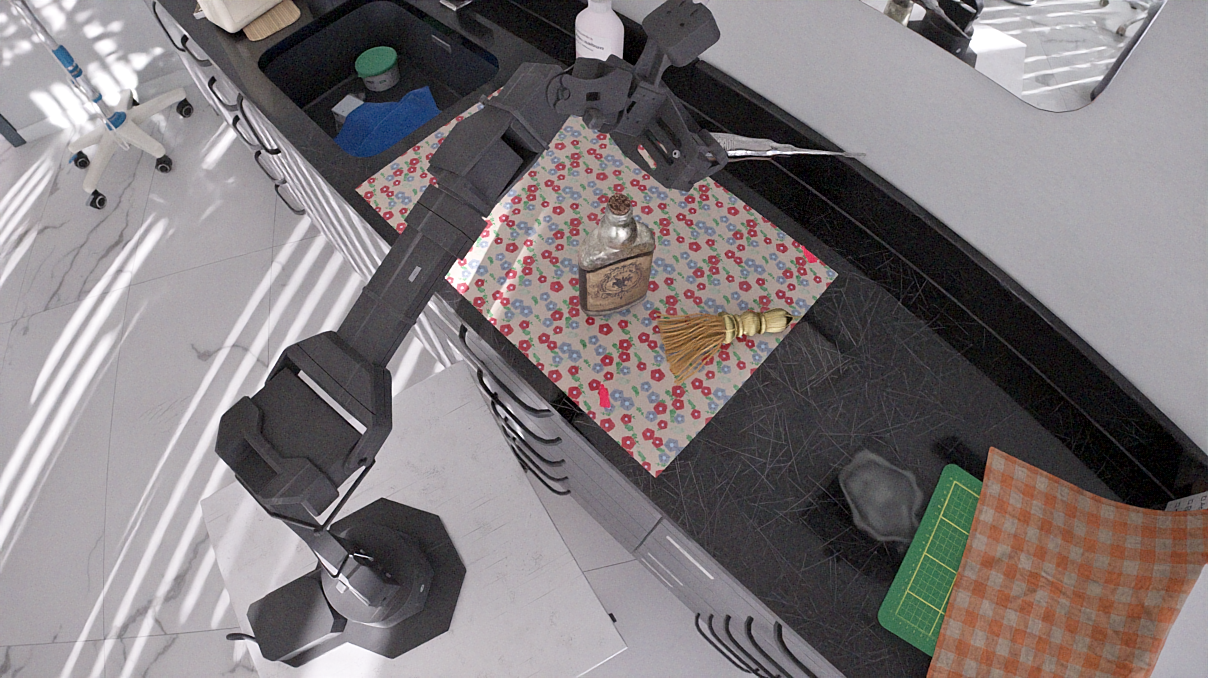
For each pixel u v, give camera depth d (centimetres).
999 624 55.6
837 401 68.4
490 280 75.9
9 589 133.1
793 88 74.9
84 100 213.9
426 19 104.2
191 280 180.4
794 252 77.6
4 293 180.4
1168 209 45.1
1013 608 56.2
